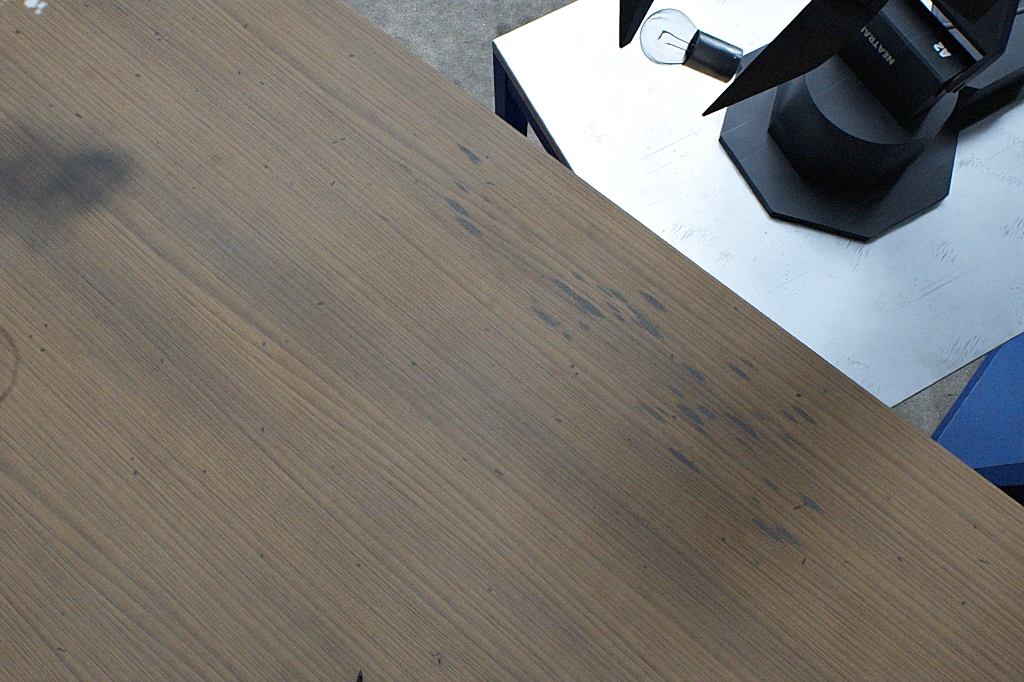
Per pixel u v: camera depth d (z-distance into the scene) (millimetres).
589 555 450
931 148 647
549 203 510
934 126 571
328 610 442
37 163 518
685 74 677
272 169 517
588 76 677
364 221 507
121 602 444
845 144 581
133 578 447
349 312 490
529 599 443
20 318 490
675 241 635
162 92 533
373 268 498
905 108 557
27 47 543
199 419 472
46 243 503
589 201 510
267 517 456
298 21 548
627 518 455
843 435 468
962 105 635
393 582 446
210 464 465
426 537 453
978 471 958
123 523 456
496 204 510
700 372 479
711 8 695
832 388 476
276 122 527
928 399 1361
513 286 494
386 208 509
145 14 550
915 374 604
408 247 502
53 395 476
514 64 680
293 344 484
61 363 482
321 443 468
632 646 436
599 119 665
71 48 543
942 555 449
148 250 502
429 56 1552
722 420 471
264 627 440
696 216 641
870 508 456
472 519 455
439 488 460
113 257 501
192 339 486
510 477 462
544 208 509
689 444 467
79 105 531
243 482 462
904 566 447
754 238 635
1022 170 651
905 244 633
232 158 519
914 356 608
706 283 494
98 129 526
